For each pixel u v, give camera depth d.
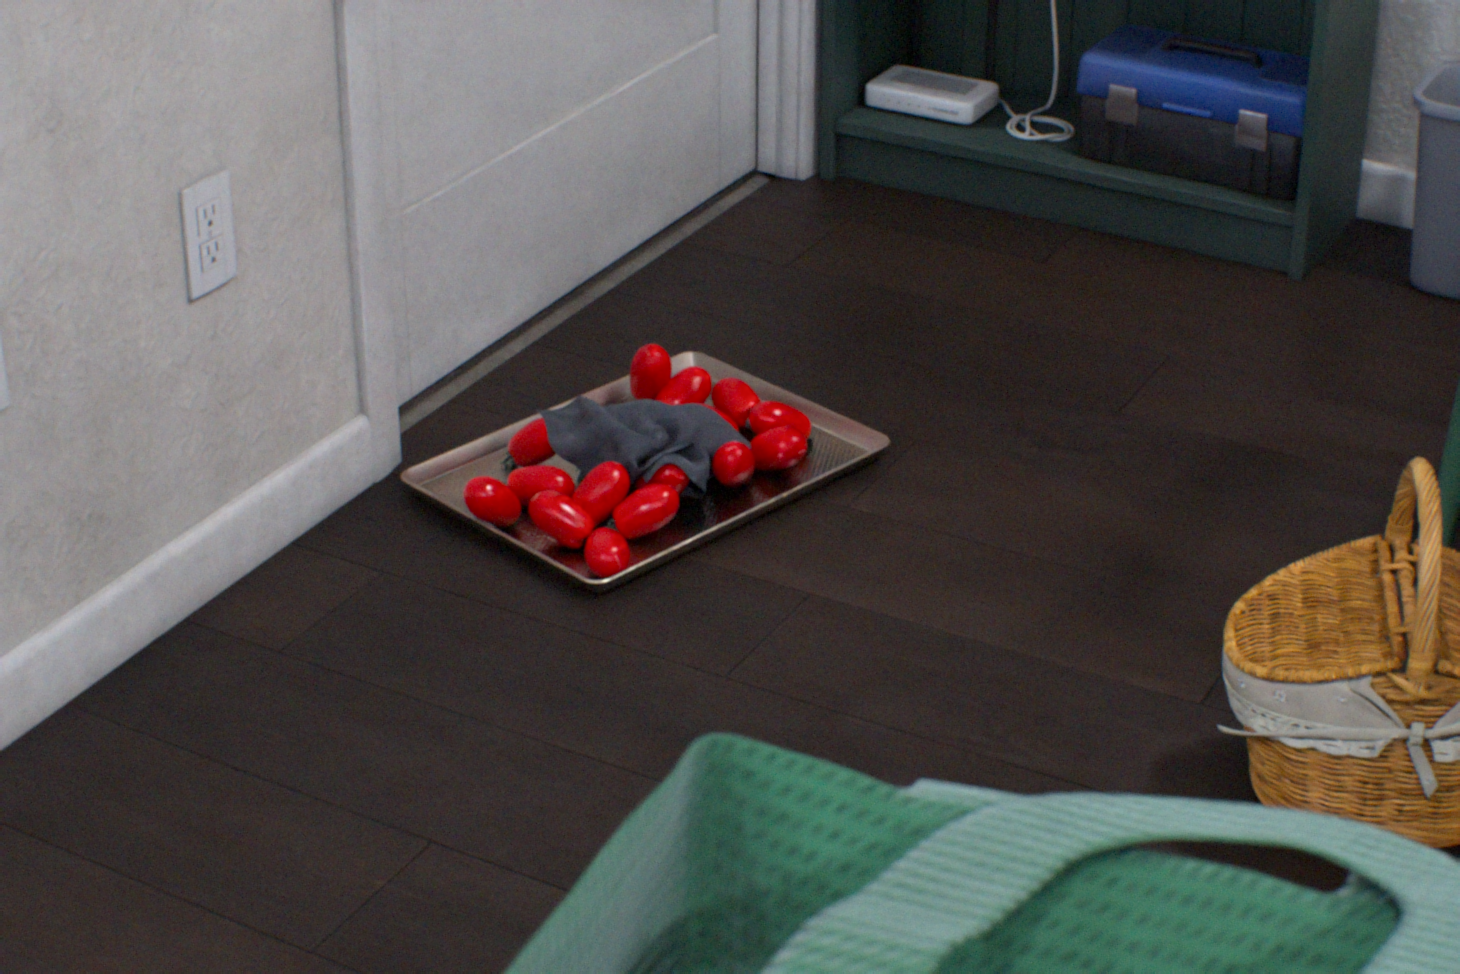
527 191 3.084
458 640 2.517
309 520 2.707
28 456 2.294
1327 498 2.788
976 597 2.598
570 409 2.821
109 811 2.252
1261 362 3.092
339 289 2.677
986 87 3.588
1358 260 3.376
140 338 2.400
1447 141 3.163
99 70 2.254
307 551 2.669
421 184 2.891
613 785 2.302
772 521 2.734
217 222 2.454
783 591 2.606
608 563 2.584
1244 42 3.470
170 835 2.222
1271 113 3.274
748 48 3.509
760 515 2.736
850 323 3.179
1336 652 2.151
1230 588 2.616
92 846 2.205
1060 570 2.646
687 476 2.723
